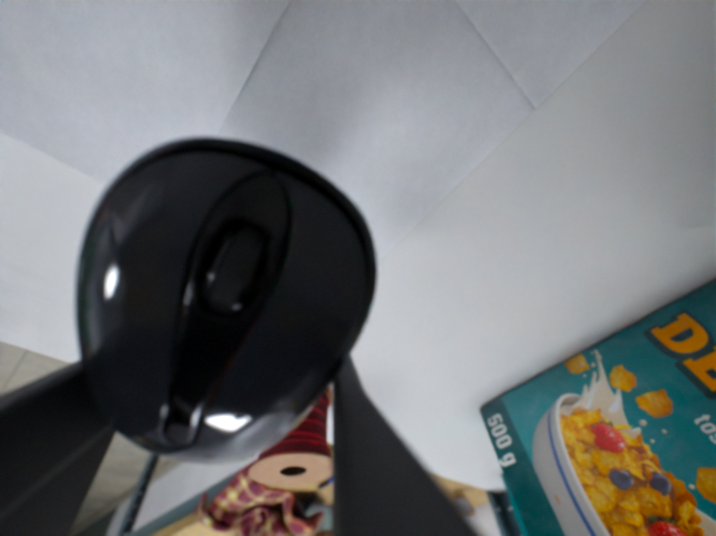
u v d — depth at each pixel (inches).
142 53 4.39
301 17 4.34
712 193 7.06
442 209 6.56
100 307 2.12
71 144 5.02
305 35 4.47
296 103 5.01
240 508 24.50
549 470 9.68
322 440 9.21
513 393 11.67
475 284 8.08
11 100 4.56
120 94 4.67
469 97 5.23
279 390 2.38
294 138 5.34
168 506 80.81
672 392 8.47
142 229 2.12
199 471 79.41
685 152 6.32
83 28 4.15
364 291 2.55
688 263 8.48
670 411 8.32
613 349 10.00
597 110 5.60
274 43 4.49
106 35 4.23
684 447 7.80
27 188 5.38
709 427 7.66
